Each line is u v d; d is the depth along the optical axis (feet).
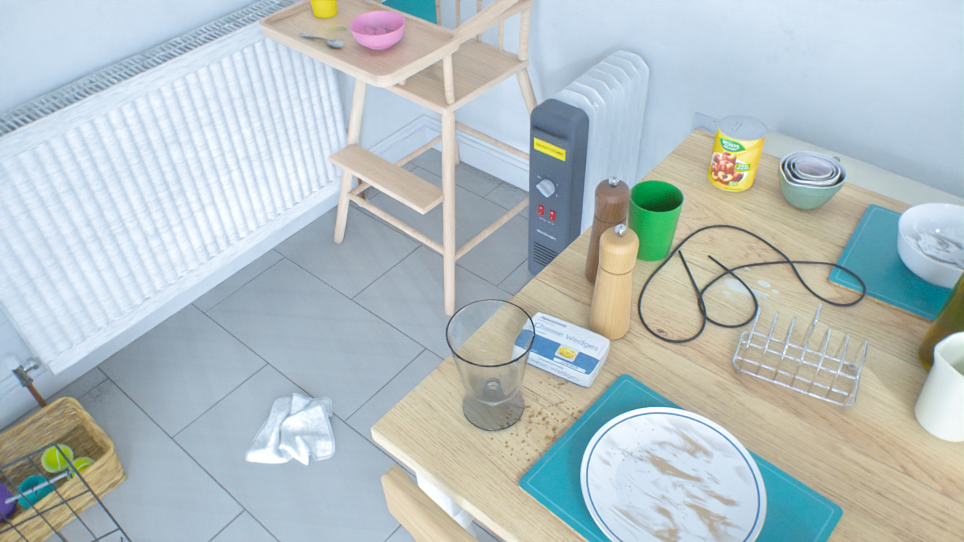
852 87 5.200
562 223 6.097
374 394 6.140
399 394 6.123
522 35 6.184
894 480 2.692
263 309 6.919
